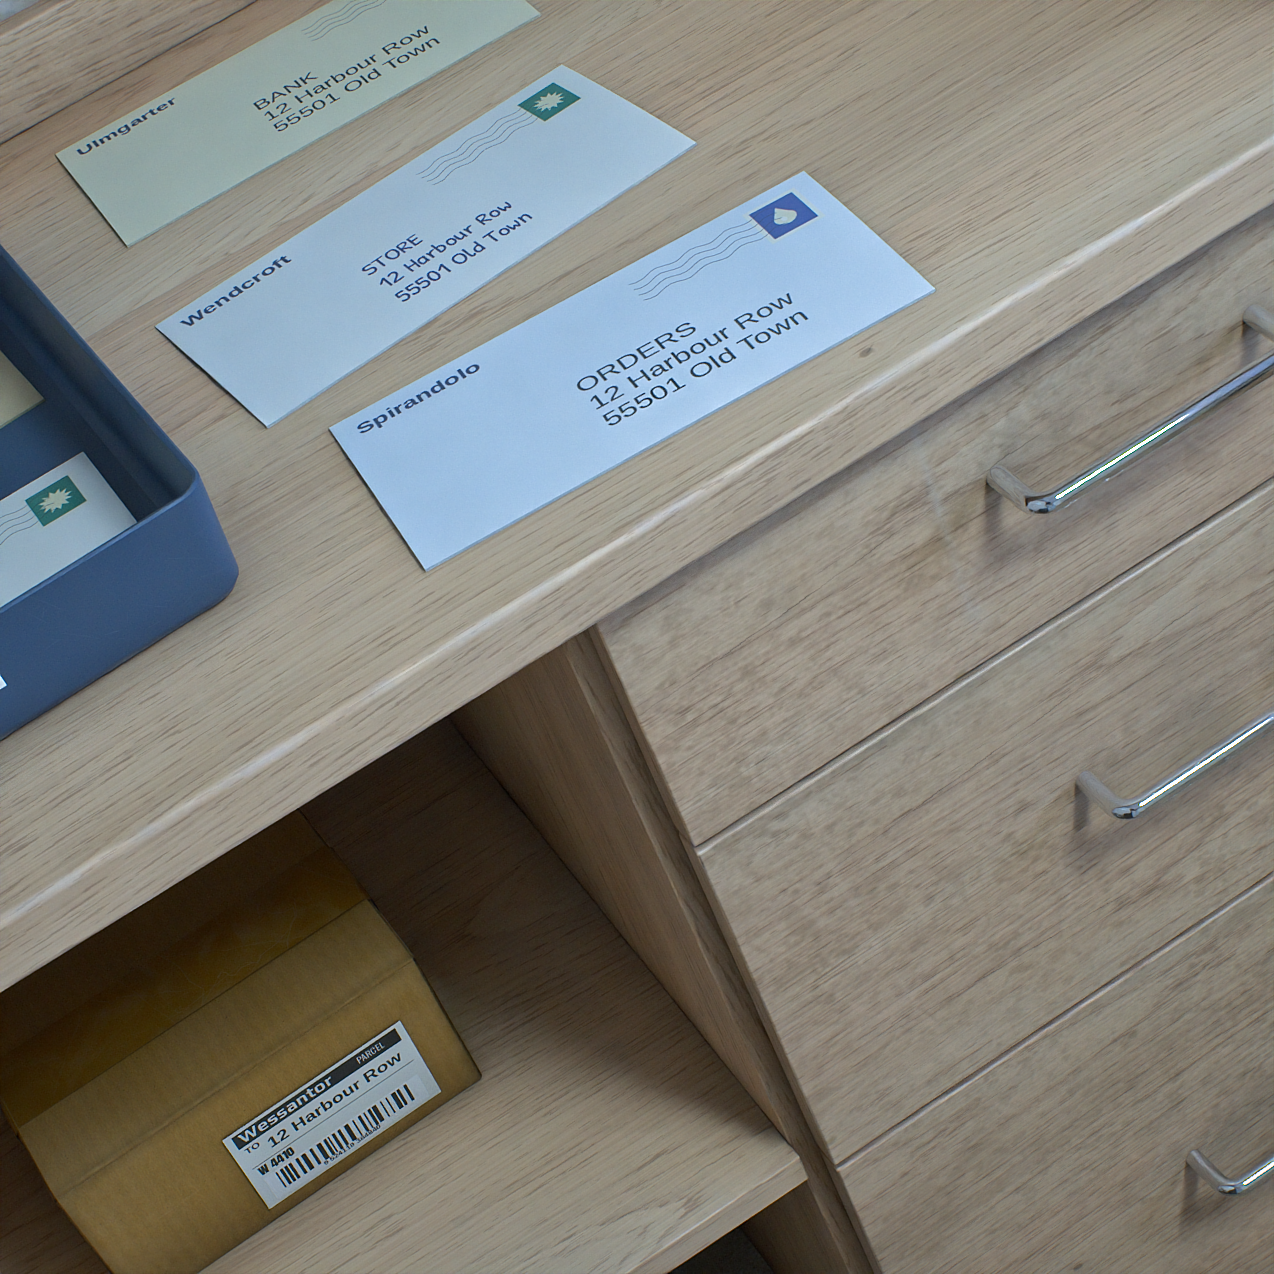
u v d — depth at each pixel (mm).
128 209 1266
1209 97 1076
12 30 1325
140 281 1222
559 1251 1280
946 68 1147
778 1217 1492
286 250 1200
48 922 961
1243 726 1207
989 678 1157
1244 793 1278
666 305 1084
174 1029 1316
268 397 1124
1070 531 1135
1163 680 1210
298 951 1328
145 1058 1308
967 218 1069
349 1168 1352
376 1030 1314
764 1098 1273
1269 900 1330
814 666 1105
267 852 1384
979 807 1196
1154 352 1105
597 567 996
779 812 1139
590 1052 1359
